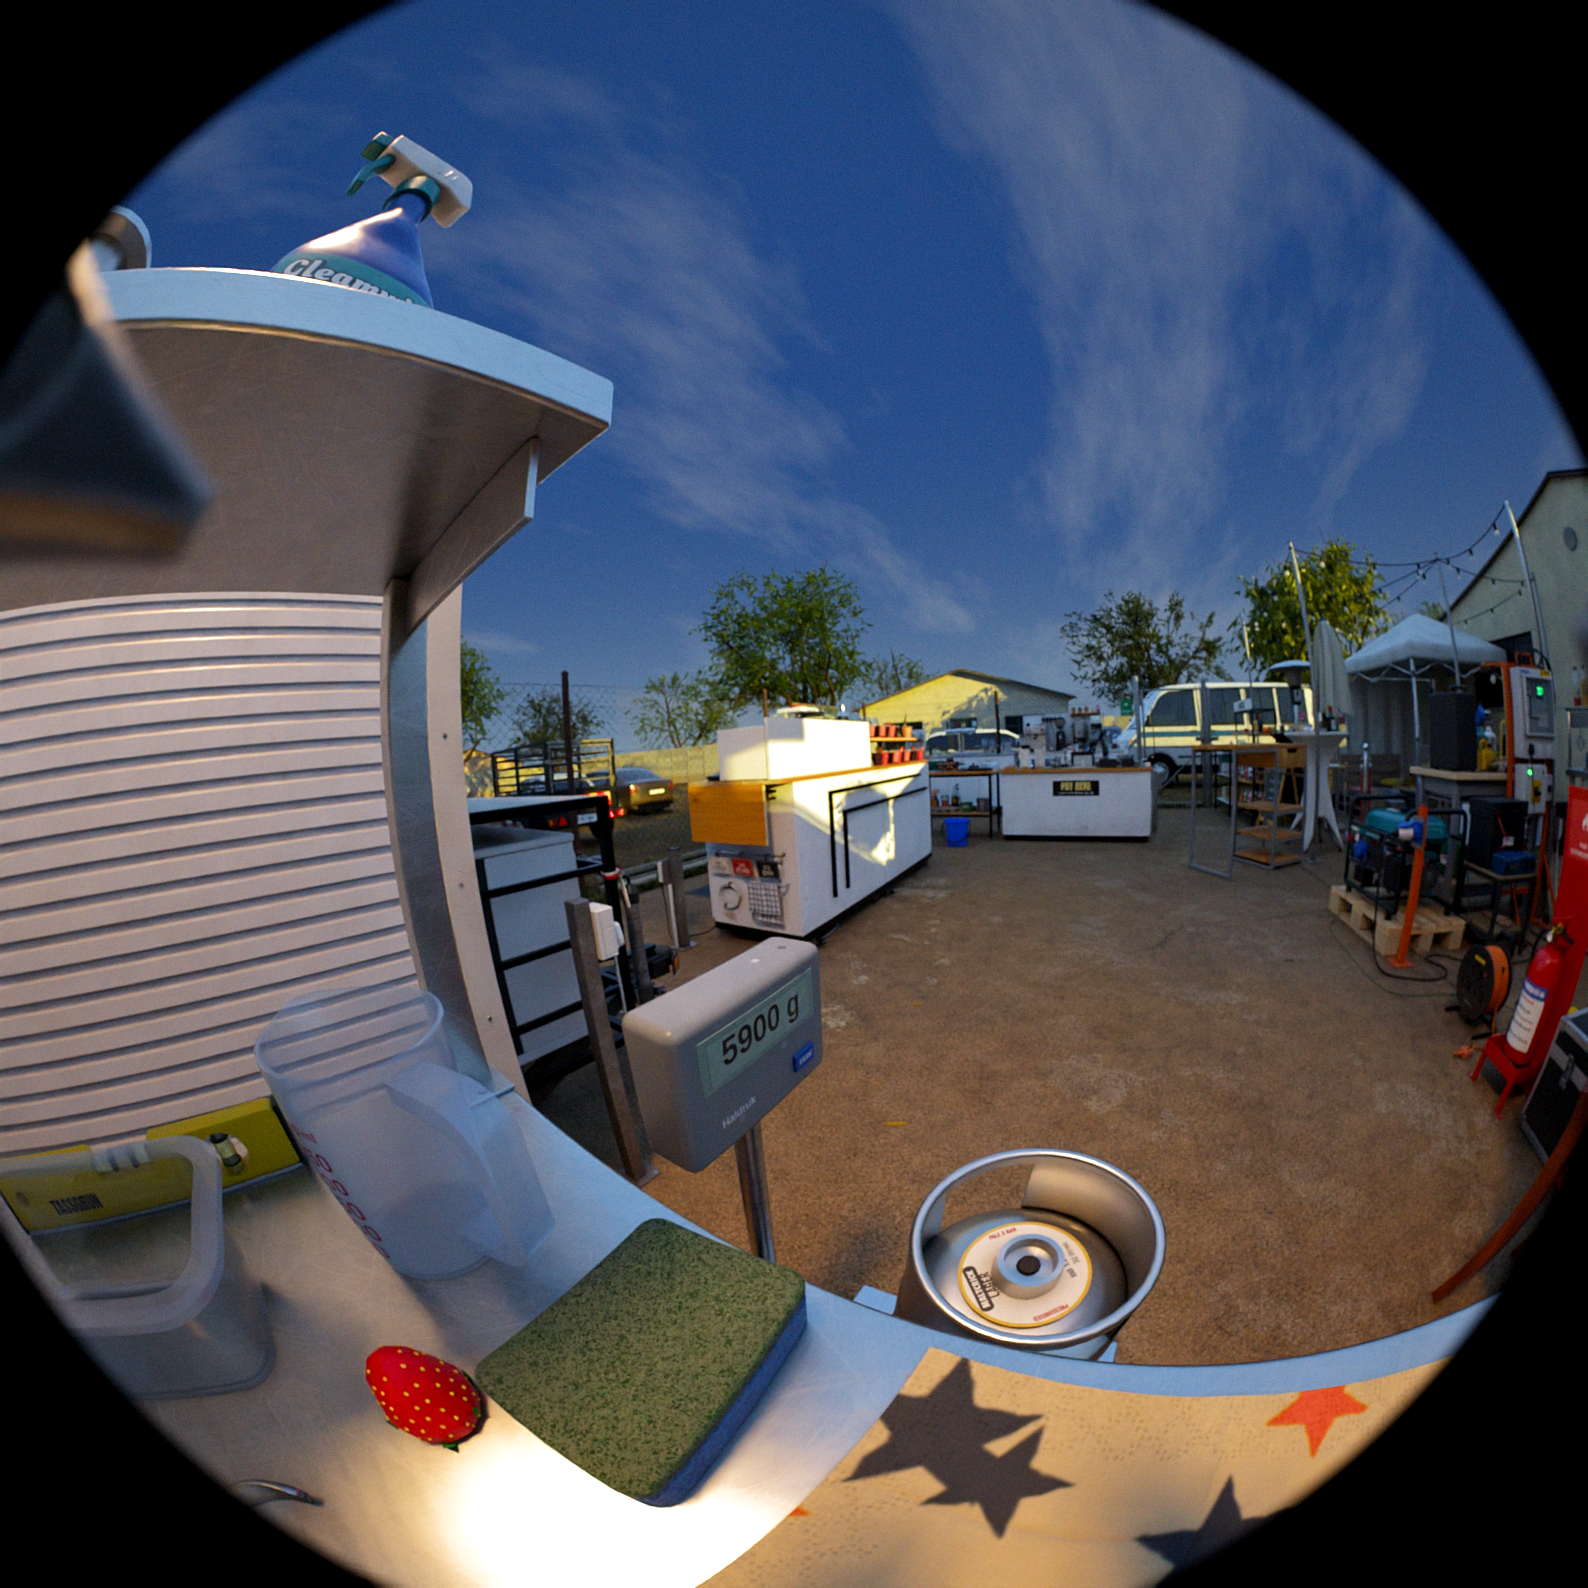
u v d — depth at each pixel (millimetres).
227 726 349
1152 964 1811
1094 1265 263
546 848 1105
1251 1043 1052
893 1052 1570
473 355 93
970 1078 1351
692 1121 343
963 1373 78
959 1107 1221
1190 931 2031
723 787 2541
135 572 87
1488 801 607
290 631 407
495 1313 100
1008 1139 1042
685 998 390
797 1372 89
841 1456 54
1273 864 2585
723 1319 94
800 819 2516
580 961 960
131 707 235
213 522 98
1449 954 740
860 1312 112
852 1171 1030
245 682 364
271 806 401
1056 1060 1340
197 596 291
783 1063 446
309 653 432
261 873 386
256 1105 131
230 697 349
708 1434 54
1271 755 2585
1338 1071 709
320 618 438
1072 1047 1387
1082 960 2020
